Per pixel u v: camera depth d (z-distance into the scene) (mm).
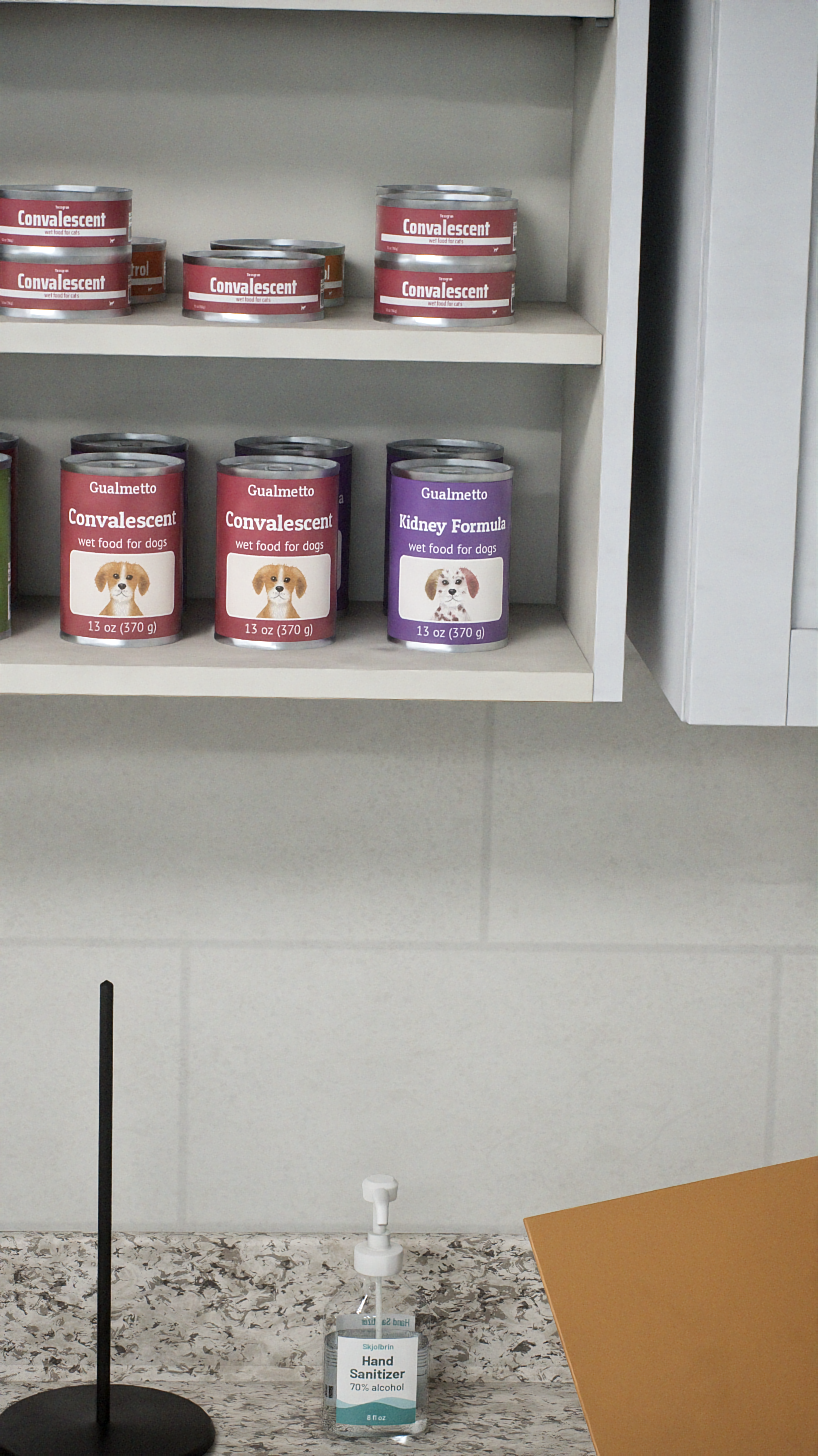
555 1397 2358
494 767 2322
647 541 2177
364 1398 2271
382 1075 2362
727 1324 2194
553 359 2027
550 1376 2386
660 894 2346
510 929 2346
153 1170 2368
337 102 2216
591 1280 2157
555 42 2216
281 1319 2373
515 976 2353
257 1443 2270
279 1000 2348
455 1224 2387
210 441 2257
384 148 2224
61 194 2019
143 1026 2346
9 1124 2355
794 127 1920
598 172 2066
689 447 1988
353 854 2329
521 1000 2357
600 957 2353
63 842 2317
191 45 2204
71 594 2101
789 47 1911
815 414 1962
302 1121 2366
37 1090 2351
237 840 2323
